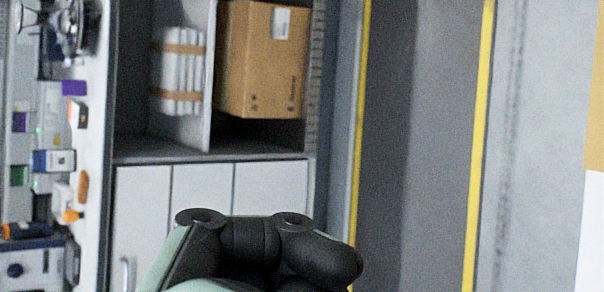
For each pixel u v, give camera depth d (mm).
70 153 1971
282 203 2135
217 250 166
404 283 1956
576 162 1475
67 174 2081
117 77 2453
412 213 1932
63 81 1868
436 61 1860
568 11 1502
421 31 1916
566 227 1493
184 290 125
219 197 2002
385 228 2036
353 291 2172
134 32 2475
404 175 1965
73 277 1894
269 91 2131
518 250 1608
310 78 2182
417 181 1916
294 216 185
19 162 2291
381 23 2076
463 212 1759
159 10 2443
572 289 1474
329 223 2309
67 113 2104
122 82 2465
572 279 1475
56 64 2266
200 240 163
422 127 1902
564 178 1501
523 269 1593
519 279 1603
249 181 2058
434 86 1864
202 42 2051
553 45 1535
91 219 1814
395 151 2003
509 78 1643
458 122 1781
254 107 2109
